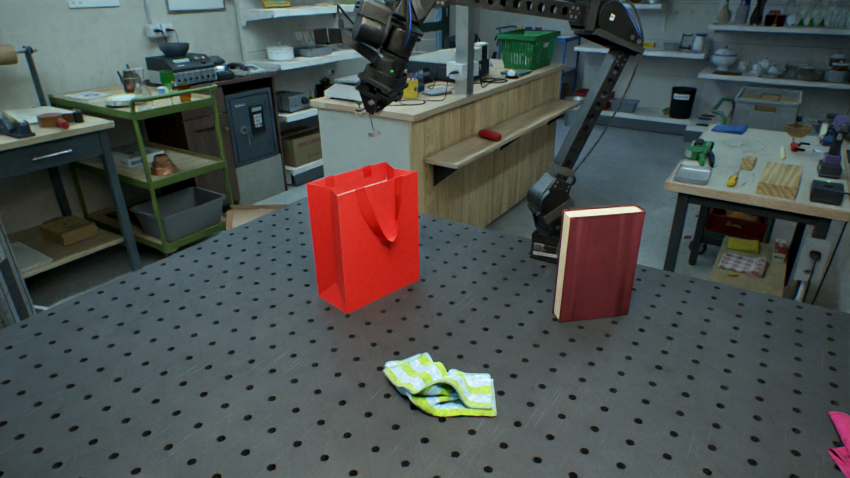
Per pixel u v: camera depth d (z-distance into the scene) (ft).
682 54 18.259
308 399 2.899
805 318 3.582
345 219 3.382
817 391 2.949
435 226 4.922
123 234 9.862
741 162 7.324
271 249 4.508
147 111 9.144
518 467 2.493
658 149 17.649
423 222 5.003
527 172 13.274
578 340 3.368
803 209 6.228
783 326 3.500
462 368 3.128
